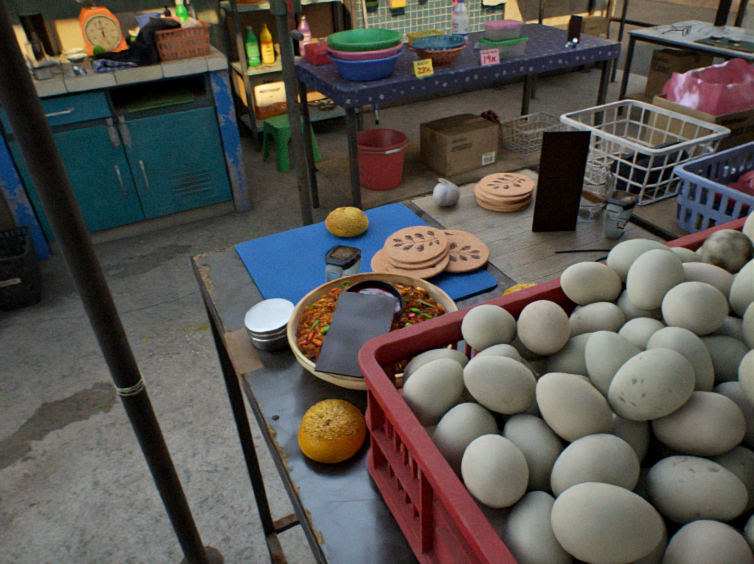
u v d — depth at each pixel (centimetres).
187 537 135.4
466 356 53.4
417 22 427.3
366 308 68.5
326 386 69.6
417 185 274.9
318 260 93.1
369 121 430.8
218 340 104.6
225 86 277.7
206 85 276.0
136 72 255.7
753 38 356.4
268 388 69.7
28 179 260.0
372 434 53.4
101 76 250.4
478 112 437.3
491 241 96.4
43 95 244.3
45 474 172.7
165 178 286.6
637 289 50.9
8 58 76.9
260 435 181.7
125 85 260.8
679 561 34.2
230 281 89.8
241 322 80.9
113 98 285.6
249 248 97.3
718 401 40.1
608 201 92.1
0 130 247.9
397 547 52.0
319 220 301.6
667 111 114.1
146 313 239.1
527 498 38.7
